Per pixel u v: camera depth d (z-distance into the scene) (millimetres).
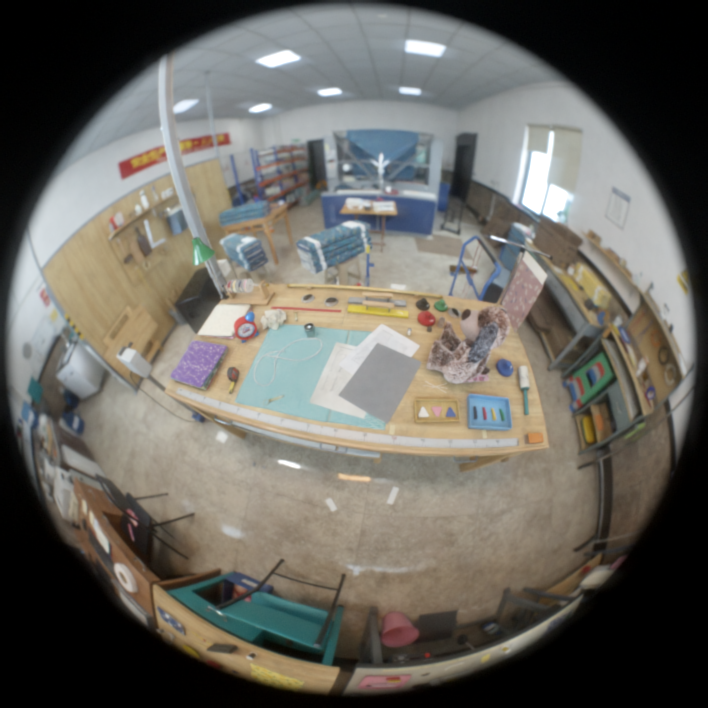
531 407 668
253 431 1226
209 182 2138
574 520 630
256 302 1118
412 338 927
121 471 1035
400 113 4312
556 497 860
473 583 627
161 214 1543
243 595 372
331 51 881
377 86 2641
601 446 872
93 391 1448
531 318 1862
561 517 720
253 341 960
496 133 2278
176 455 1277
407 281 2538
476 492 1087
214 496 1114
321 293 1155
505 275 1947
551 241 1470
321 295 1144
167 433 1393
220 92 1423
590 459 924
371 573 814
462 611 465
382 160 2756
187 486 1125
